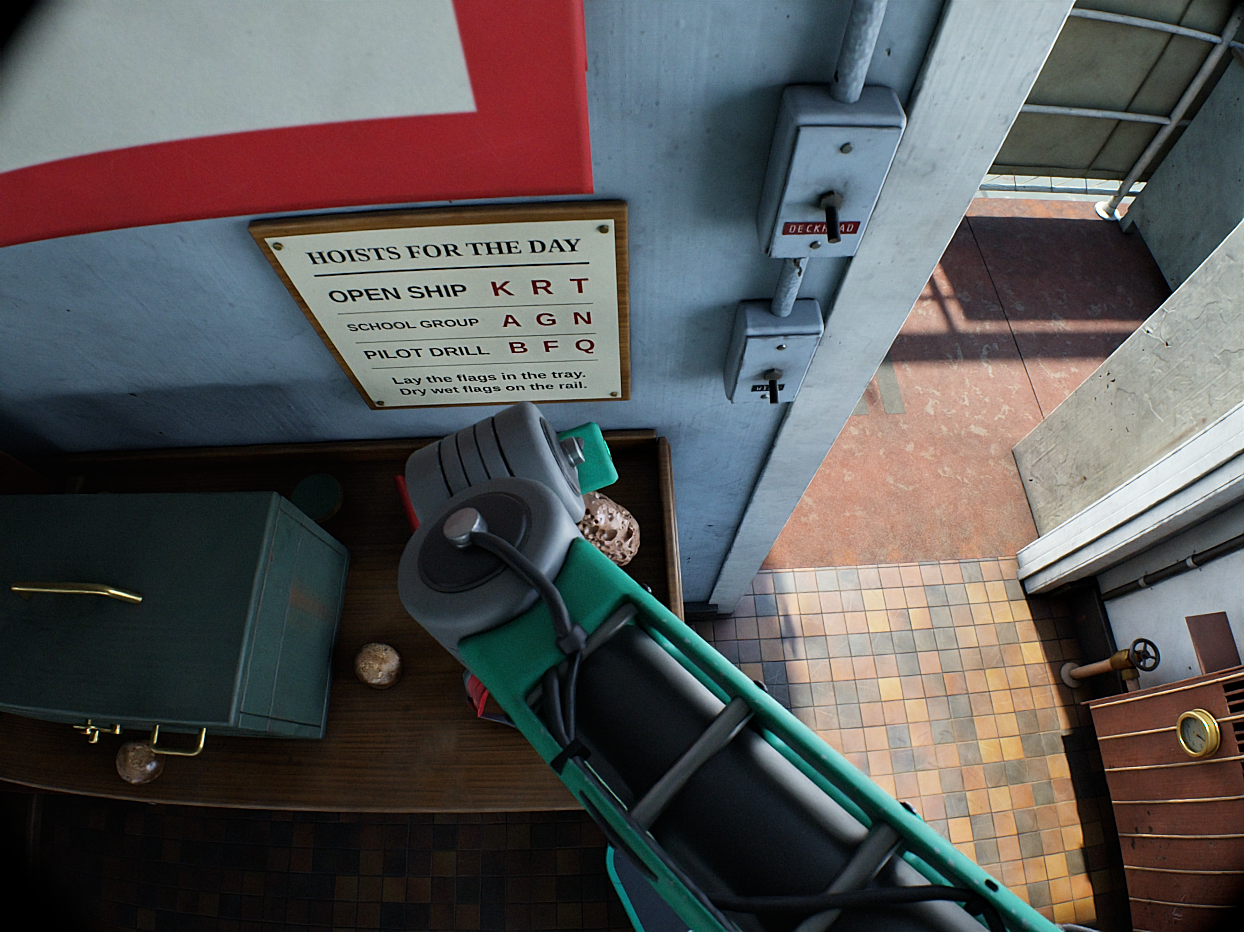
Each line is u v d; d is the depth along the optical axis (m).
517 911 1.331
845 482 1.793
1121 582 1.461
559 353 0.593
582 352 0.593
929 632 1.606
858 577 1.671
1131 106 1.891
